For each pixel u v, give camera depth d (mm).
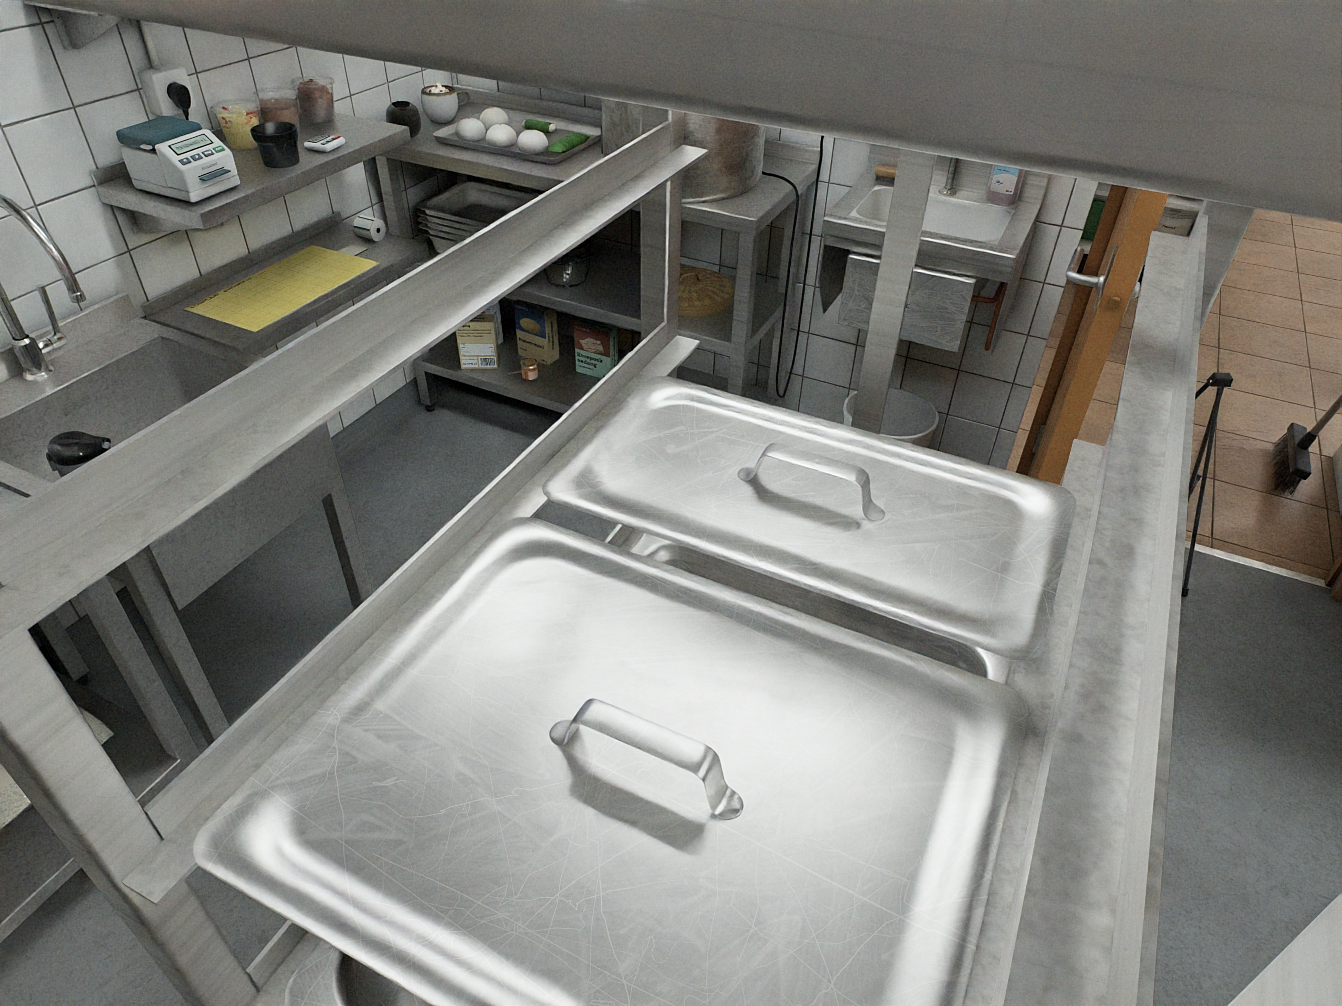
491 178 2322
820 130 69
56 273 1844
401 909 377
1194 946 1693
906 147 67
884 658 487
